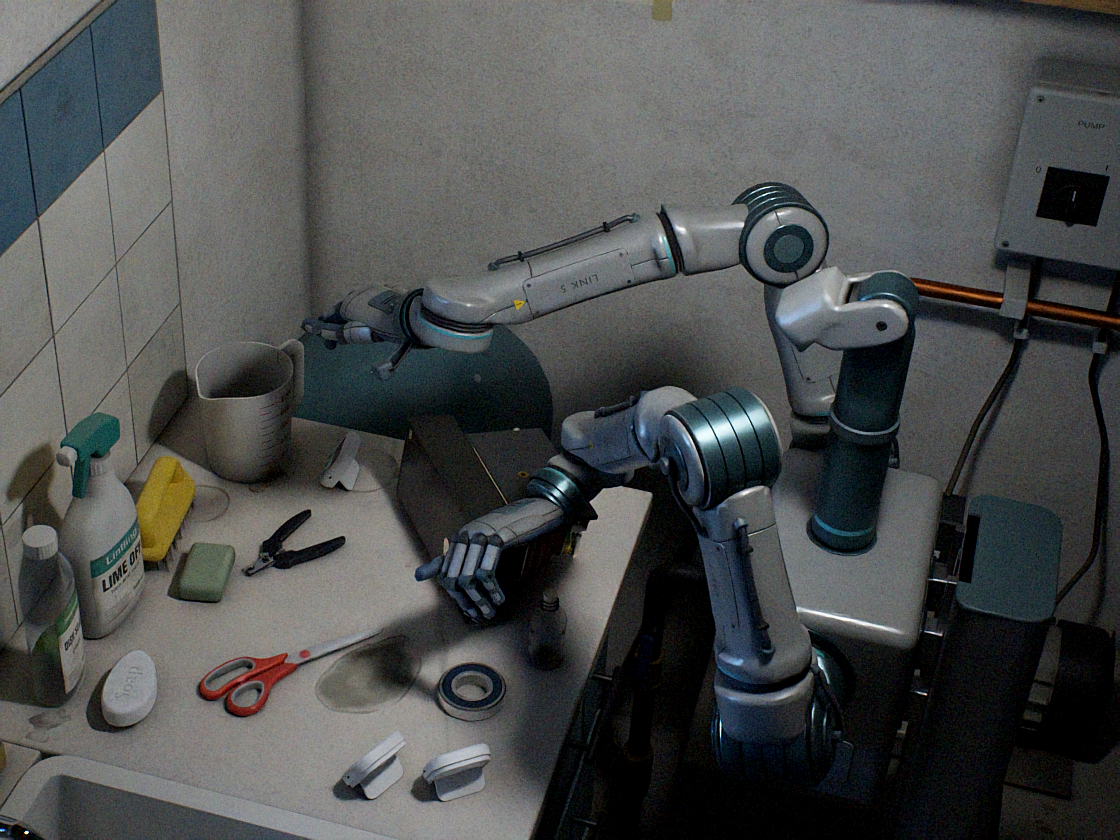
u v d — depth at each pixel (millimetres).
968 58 2295
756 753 1667
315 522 2201
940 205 2422
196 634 2044
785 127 2422
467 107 2544
